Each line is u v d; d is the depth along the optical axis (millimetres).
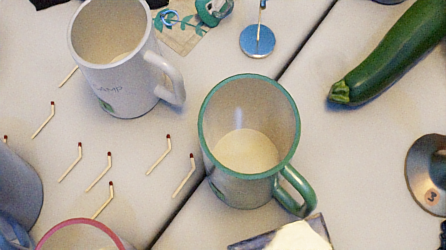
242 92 327
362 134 392
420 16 391
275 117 342
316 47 432
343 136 391
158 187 371
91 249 330
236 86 317
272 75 423
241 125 381
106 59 410
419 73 420
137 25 381
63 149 385
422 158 370
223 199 349
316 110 402
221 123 358
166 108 403
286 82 415
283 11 452
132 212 361
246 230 355
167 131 393
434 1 394
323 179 374
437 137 382
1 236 273
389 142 388
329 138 390
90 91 411
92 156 383
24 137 390
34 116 400
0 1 465
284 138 343
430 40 392
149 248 366
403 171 376
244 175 276
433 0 395
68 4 459
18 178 315
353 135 391
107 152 381
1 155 291
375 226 355
